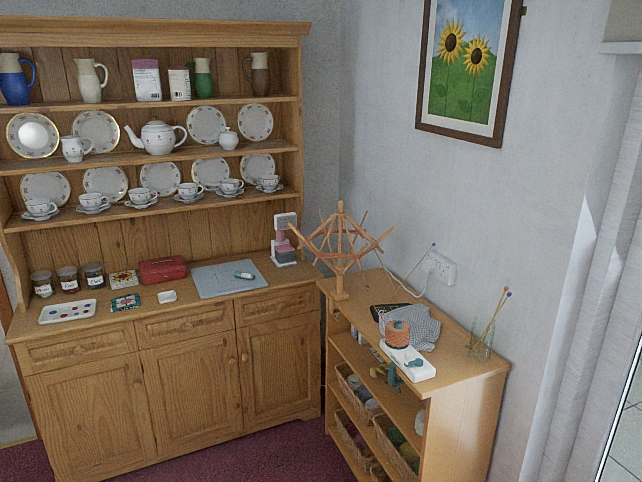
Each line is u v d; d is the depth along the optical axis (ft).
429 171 5.725
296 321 7.160
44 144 6.053
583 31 3.611
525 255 4.508
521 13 4.116
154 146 6.137
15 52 5.639
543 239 4.278
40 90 5.881
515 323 4.772
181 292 6.557
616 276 4.146
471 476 5.342
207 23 5.601
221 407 7.179
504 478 5.308
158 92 5.897
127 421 6.595
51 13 5.734
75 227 6.627
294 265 7.383
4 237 5.647
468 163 5.054
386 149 6.576
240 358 6.982
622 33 3.280
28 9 5.630
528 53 4.114
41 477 6.958
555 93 3.925
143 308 6.147
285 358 7.336
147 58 6.235
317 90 7.471
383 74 6.347
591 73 3.604
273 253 7.494
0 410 8.276
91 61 5.615
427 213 5.900
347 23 7.053
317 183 8.070
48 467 7.127
